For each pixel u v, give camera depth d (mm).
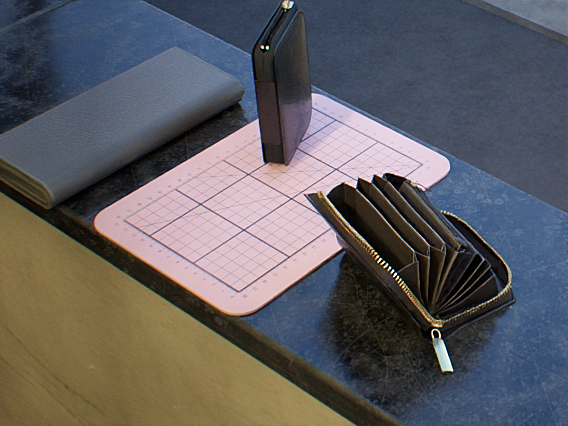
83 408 1293
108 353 1198
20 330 1305
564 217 1075
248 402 1067
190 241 1042
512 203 1089
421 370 937
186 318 1071
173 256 1028
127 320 1142
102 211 1071
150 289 1042
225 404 1095
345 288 1004
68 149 1096
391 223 976
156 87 1170
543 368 941
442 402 914
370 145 1147
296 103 1112
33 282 1233
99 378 1236
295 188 1097
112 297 1140
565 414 906
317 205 970
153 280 1031
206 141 1152
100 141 1106
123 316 1144
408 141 1152
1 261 1258
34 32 1290
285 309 985
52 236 1161
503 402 914
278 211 1073
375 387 924
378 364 942
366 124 1171
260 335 965
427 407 910
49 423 1368
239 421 1093
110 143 1104
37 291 1236
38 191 1086
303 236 1049
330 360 944
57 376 1299
